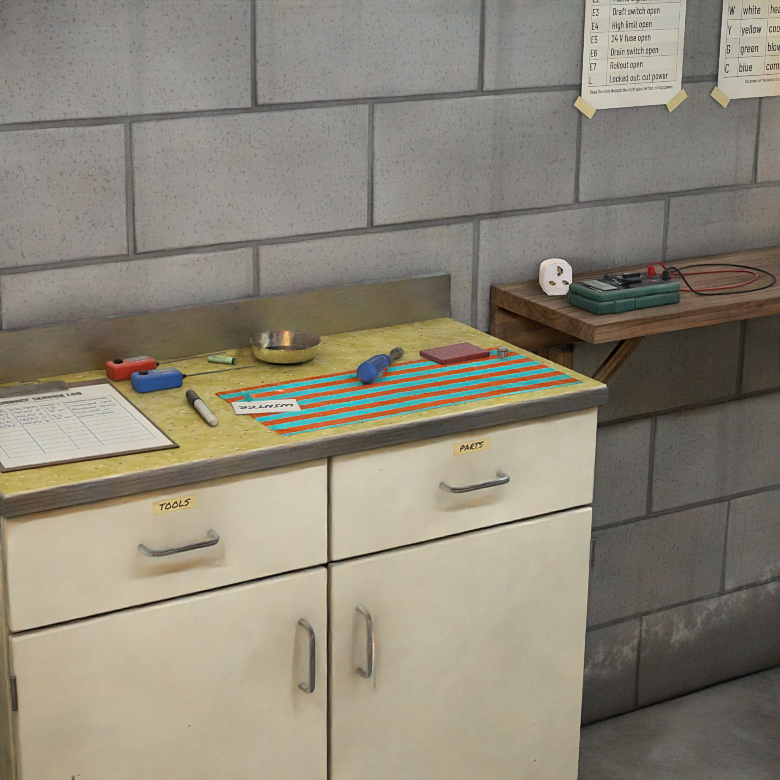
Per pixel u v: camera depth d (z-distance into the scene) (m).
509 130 2.755
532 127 2.778
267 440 2.178
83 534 2.066
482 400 2.349
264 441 2.174
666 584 3.228
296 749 2.327
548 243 2.860
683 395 3.119
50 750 2.123
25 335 2.389
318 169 2.589
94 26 2.342
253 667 2.252
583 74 2.797
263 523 2.199
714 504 3.240
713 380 3.149
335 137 2.590
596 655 3.182
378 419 2.265
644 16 2.831
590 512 2.495
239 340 2.573
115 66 2.374
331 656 2.319
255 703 2.270
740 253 3.066
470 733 2.488
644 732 3.196
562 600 2.513
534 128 2.781
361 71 2.582
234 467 2.134
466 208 2.752
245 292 2.581
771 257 3.039
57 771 2.136
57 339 2.416
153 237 2.475
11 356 2.386
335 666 2.324
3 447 2.126
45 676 2.091
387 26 2.584
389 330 2.686
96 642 2.116
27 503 1.997
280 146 2.544
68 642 2.095
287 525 2.219
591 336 2.595
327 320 2.645
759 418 3.240
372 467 2.266
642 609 3.212
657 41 2.860
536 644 2.509
